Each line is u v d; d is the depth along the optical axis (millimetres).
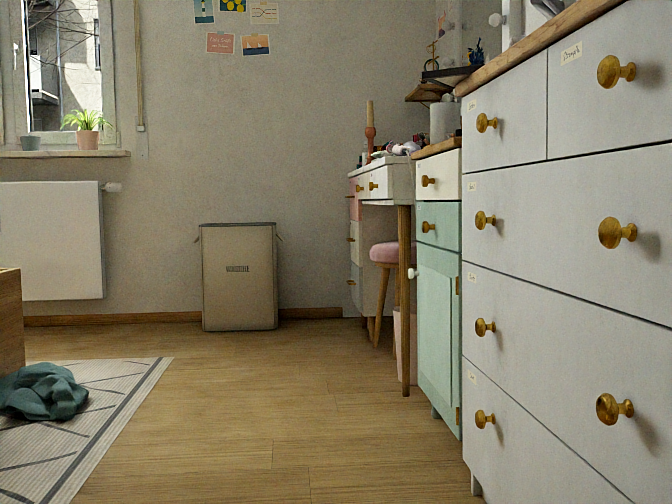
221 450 1666
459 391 1443
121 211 3411
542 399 944
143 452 1662
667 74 618
